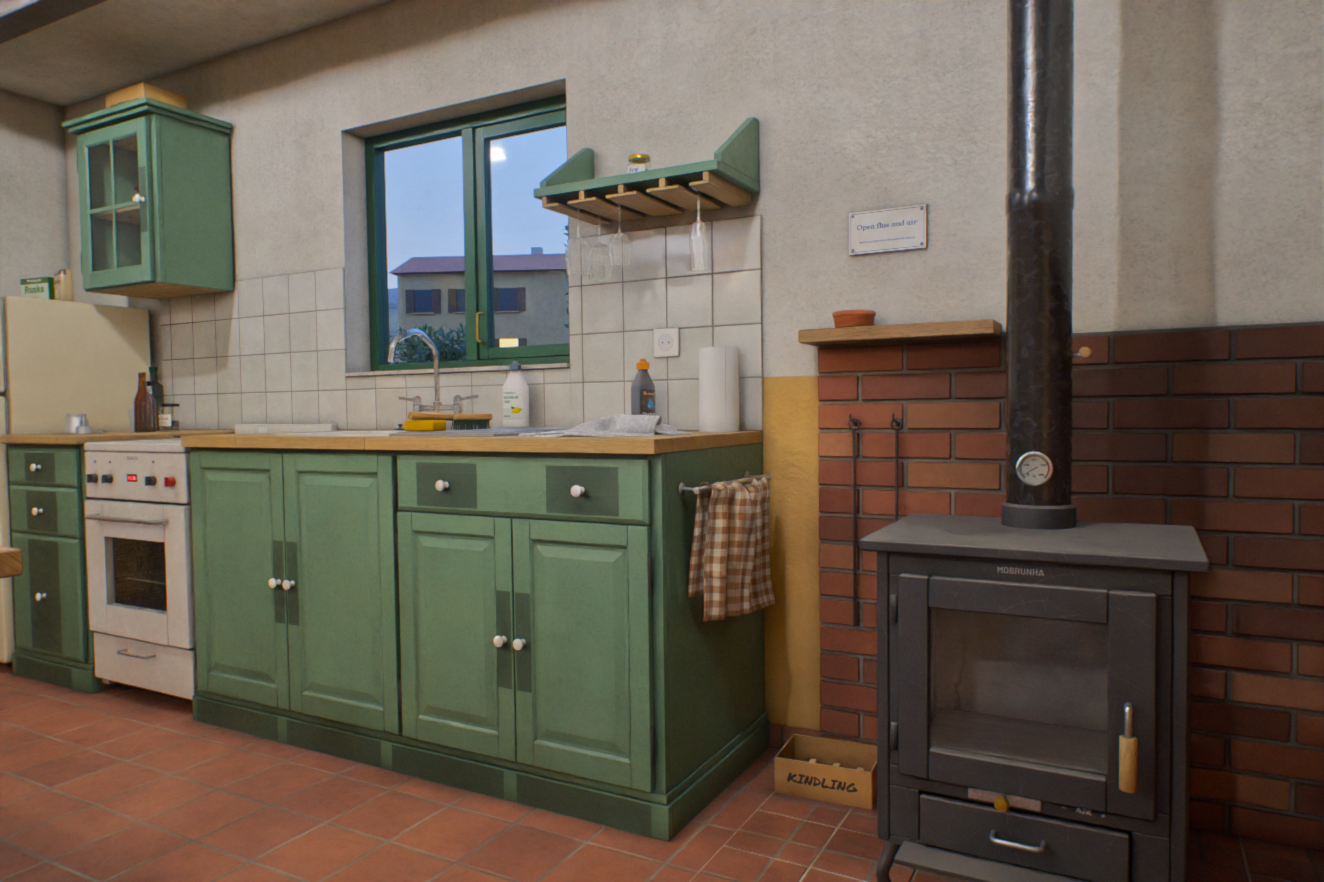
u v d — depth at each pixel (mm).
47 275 4002
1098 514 2034
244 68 3443
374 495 2337
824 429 2347
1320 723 1847
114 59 3521
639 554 1944
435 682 2254
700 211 2523
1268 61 1870
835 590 2344
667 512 1959
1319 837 1857
